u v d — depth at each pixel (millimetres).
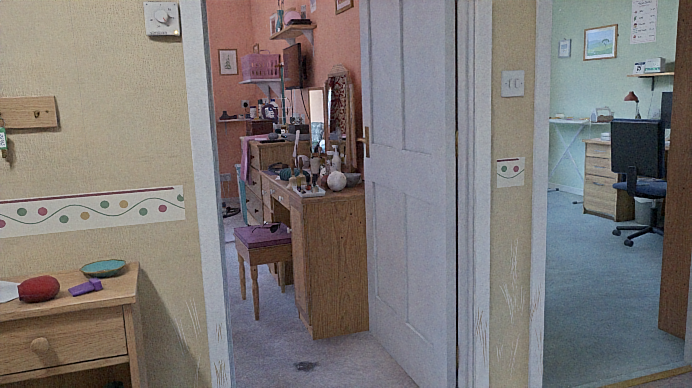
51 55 1407
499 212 1911
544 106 1886
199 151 1546
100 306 1246
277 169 3821
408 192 2253
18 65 1388
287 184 3153
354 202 2778
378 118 2530
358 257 2832
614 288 3387
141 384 1360
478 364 1964
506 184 1902
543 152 1914
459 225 1969
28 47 1389
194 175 1553
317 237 2744
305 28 3862
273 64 5030
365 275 2860
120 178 1504
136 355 1305
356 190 2872
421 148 2134
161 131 1519
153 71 1490
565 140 6491
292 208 2915
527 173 1923
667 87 5126
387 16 2330
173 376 1635
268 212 3658
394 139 2342
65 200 1469
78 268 1505
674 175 2642
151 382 1617
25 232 1450
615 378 2350
